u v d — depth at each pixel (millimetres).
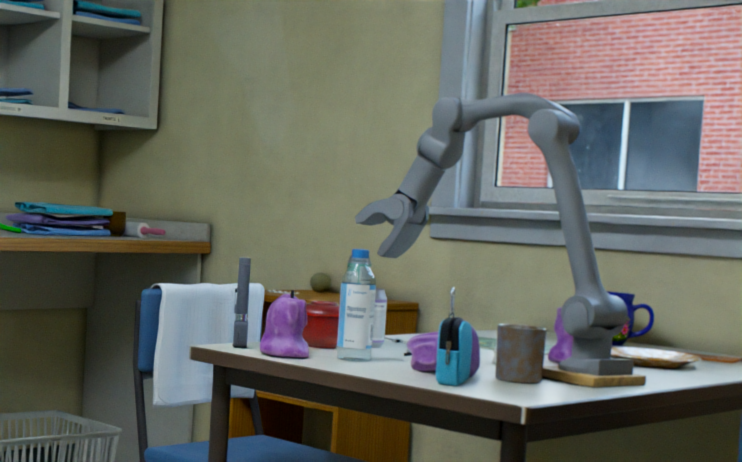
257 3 3972
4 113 3920
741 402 2421
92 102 4549
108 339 4522
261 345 2352
